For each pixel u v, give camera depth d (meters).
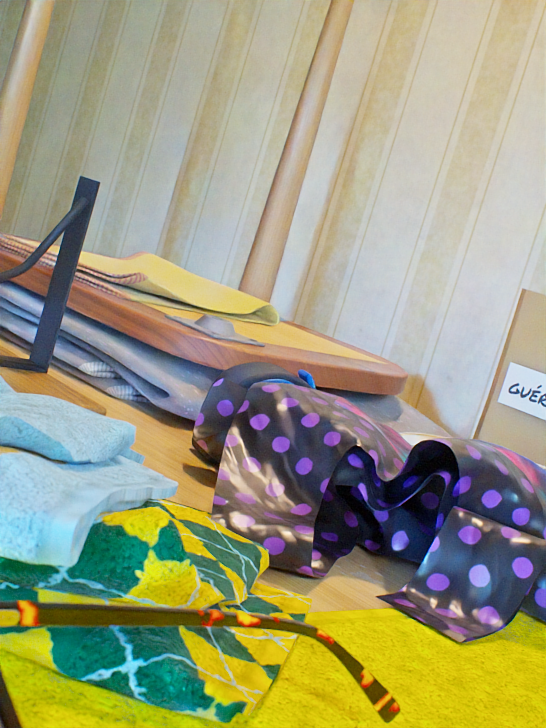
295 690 0.367
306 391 0.599
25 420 0.347
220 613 0.291
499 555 0.506
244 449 0.557
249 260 1.070
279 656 0.380
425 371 1.095
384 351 1.133
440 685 0.411
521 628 0.515
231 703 0.316
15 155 1.014
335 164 1.210
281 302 1.241
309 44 1.259
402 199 1.140
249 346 0.793
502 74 1.074
